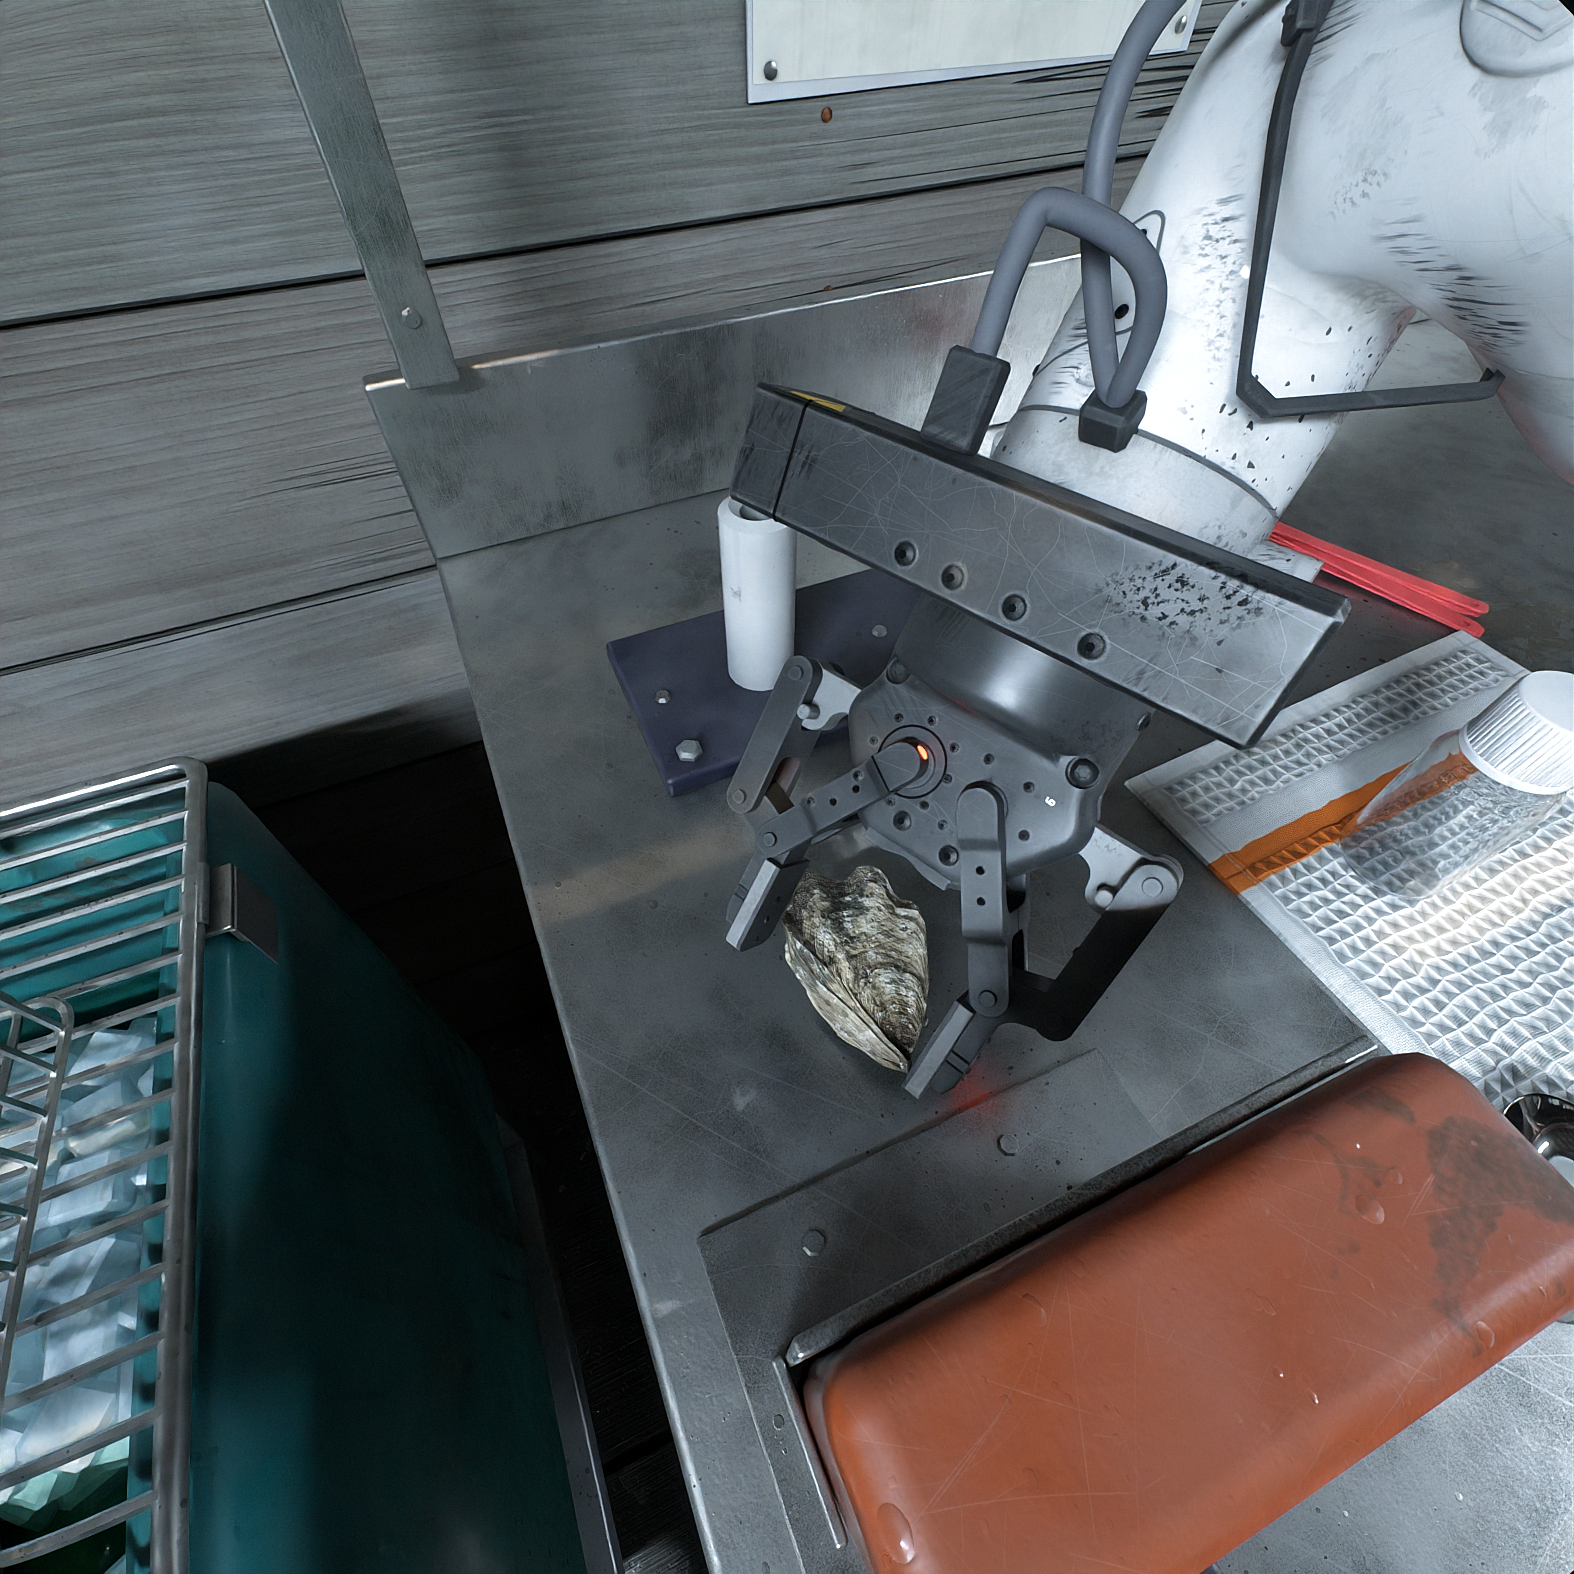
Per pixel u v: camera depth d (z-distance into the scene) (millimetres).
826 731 349
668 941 298
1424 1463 204
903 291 439
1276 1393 92
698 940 298
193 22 333
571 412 415
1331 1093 116
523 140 404
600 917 304
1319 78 145
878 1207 238
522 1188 898
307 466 476
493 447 412
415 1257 445
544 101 397
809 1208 238
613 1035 275
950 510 149
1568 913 299
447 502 424
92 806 397
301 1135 363
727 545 306
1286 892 306
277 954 402
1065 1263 101
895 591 408
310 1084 390
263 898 408
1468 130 119
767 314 418
